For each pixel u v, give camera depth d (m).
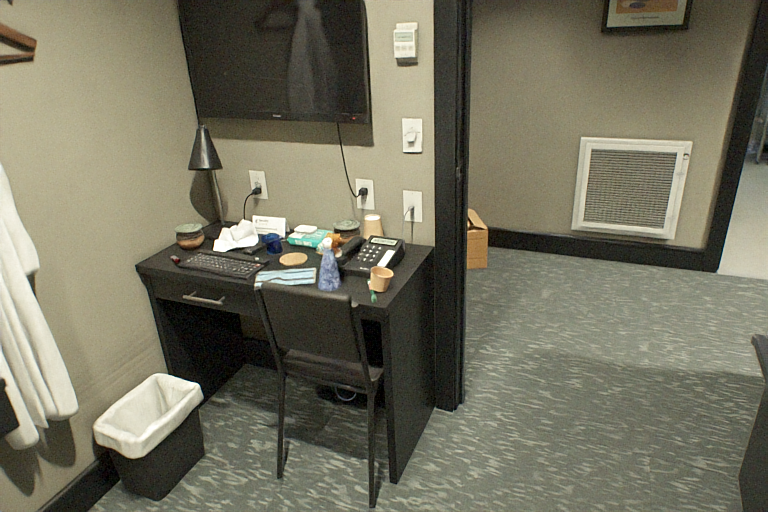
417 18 1.760
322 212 2.208
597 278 3.352
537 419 2.278
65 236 1.776
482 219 3.805
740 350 2.636
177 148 2.175
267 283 1.723
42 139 1.667
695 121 3.073
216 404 2.466
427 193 1.993
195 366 2.387
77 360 1.876
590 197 3.403
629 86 3.129
